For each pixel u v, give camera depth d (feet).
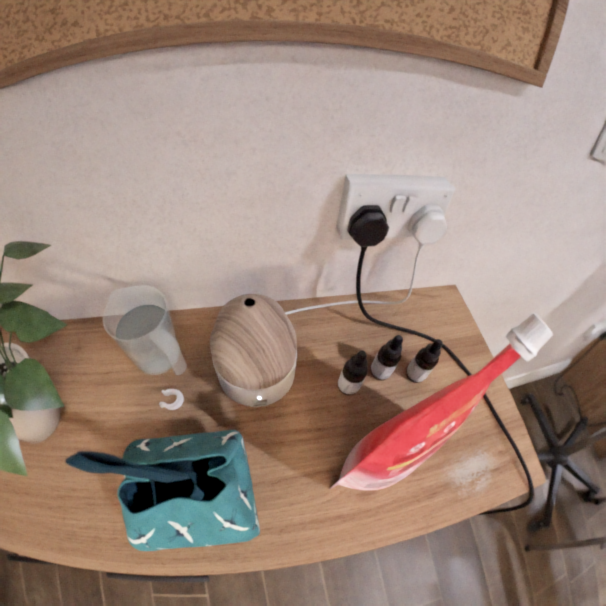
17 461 0.611
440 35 0.871
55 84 0.781
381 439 0.903
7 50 0.589
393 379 1.619
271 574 2.825
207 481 1.224
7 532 0.873
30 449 1.169
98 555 0.949
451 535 3.154
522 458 1.313
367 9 0.793
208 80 0.930
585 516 3.110
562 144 1.311
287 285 1.792
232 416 1.435
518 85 1.062
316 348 1.702
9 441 0.614
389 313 1.884
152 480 0.795
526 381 4.466
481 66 0.941
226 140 1.112
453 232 1.695
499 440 1.424
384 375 1.558
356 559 2.985
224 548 1.068
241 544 1.087
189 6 0.705
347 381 1.442
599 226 1.884
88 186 1.110
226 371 1.249
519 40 0.874
